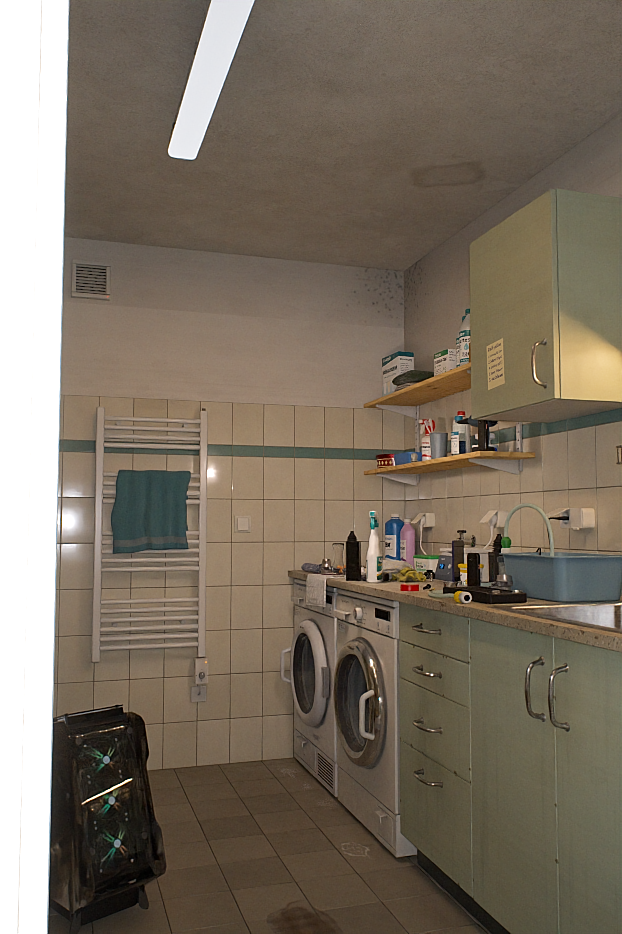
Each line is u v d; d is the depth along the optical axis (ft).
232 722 12.376
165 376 12.441
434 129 8.830
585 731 5.671
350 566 10.396
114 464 12.103
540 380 7.898
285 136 8.992
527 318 8.144
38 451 0.846
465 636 7.366
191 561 12.087
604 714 5.479
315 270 13.294
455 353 11.023
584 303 7.830
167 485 11.988
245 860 8.780
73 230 11.875
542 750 6.165
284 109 8.407
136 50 7.362
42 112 0.870
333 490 13.111
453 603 7.442
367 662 9.307
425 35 7.133
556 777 5.999
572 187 9.233
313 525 12.971
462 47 7.312
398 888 8.099
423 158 9.530
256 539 12.677
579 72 7.715
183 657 12.220
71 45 7.286
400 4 6.708
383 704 9.053
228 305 12.814
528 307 8.131
